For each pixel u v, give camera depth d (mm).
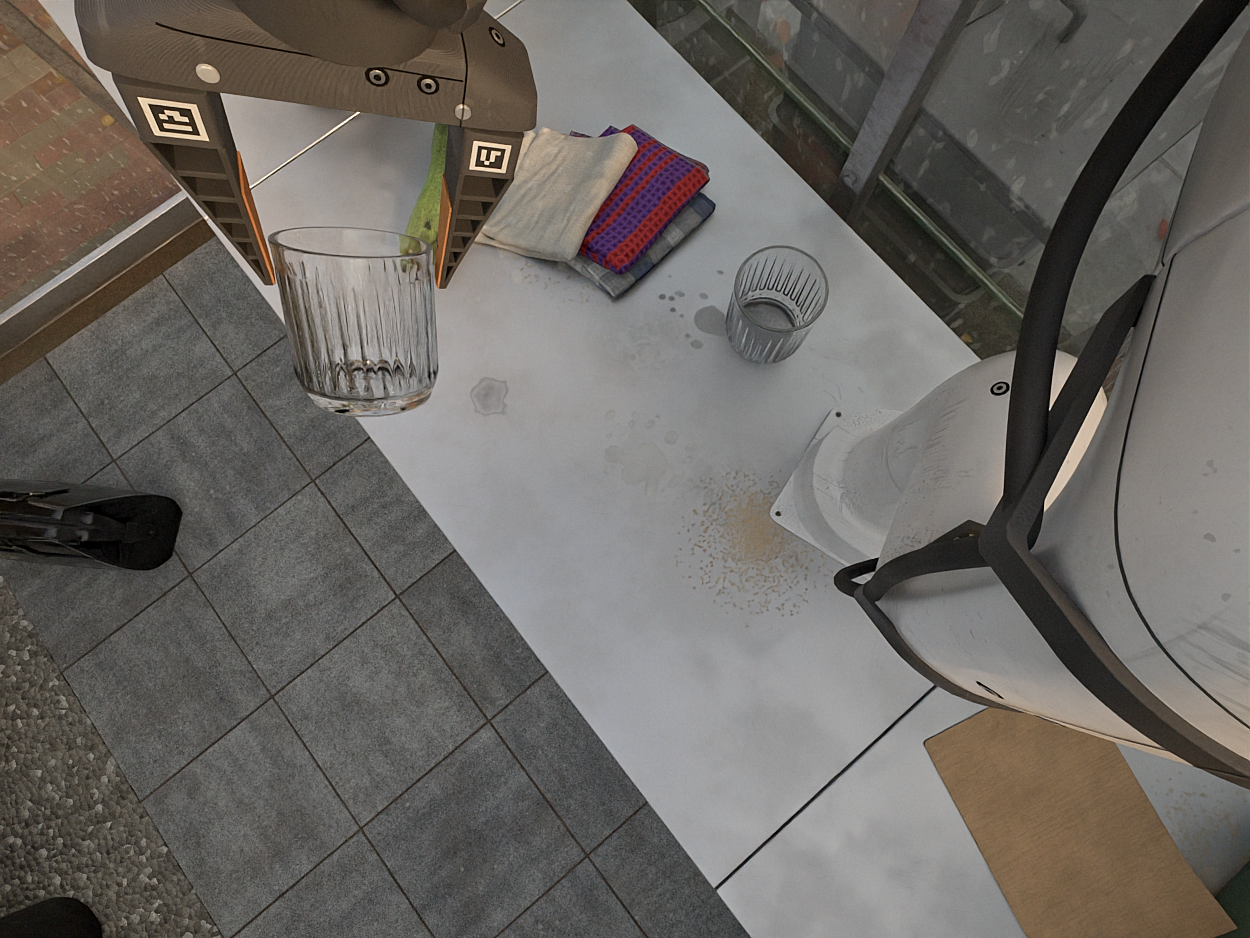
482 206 270
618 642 522
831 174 936
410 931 1238
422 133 616
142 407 1451
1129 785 493
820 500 466
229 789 1292
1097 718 125
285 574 1373
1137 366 110
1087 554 105
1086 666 108
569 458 552
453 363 571
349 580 1368
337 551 1380
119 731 1317
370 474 1412
